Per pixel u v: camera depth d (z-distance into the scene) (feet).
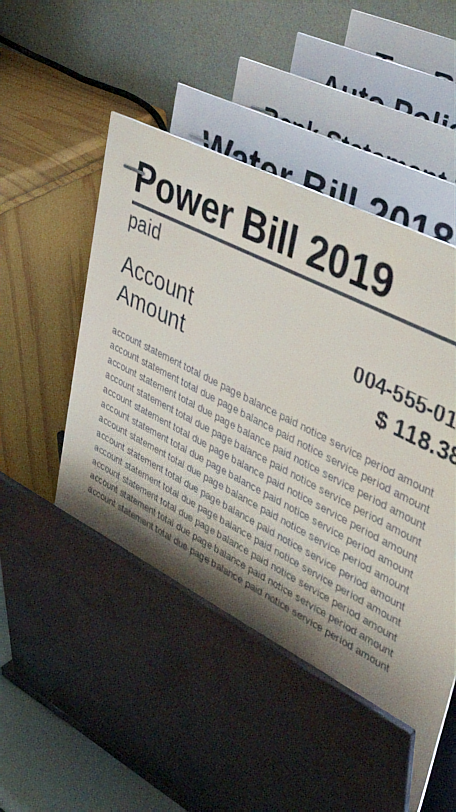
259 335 1.973
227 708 2.033
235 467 2.046
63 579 2.189
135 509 2.191
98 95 4.525
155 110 4.411
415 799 1.950
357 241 1.841
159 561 2.179
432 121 2.176
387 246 1.814
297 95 2.169
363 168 1.966
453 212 1.890
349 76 2.255
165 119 4.451
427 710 1.909
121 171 2.079
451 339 1.779
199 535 2.115
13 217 4.230
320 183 2.016
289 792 2.016
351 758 1.883
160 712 2.161
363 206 1.978
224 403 2.036
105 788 2.270
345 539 1.944
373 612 1.936
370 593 1.934
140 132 2.042
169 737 2.174
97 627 2.181
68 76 4.645
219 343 2.021
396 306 1.822
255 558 2.054
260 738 2.008
